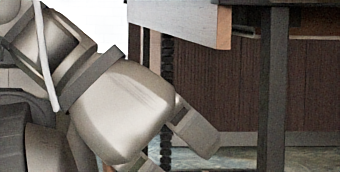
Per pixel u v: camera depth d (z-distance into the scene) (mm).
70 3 8575
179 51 4373
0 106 802
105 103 630
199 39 1129
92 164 975
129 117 629
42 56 623
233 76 4428
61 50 638
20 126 746
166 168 2577
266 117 964
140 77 635
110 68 635
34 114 813
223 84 4425
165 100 632
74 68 631
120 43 8693
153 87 634
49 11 648
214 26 1012
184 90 4402
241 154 4318
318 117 4518
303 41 4459
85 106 630
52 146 735
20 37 633
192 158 4176
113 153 628
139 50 4899
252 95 4455
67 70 628
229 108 4445
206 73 4406
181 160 4116
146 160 647
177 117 668
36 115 813
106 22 8648
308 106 4504
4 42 633
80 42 637
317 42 4469
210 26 1041
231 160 4143
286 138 4585
